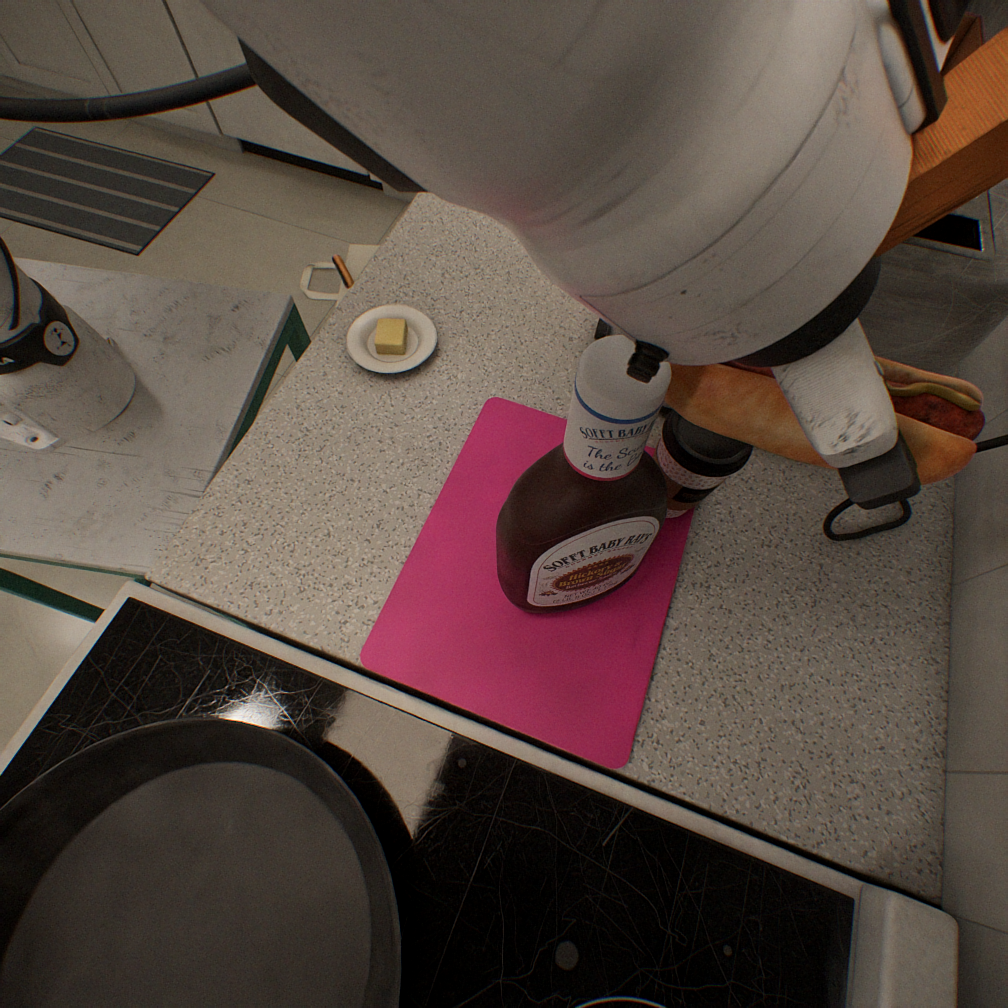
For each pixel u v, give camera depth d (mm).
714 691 408
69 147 2070
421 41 80
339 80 89
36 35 1889
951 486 491
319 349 535
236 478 472
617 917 343
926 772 389
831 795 381
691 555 455
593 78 86
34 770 367
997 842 332
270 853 347
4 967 319
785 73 98
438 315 559
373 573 439
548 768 381
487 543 450
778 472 492
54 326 590
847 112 108
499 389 522
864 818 375
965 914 336
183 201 1960
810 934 342
